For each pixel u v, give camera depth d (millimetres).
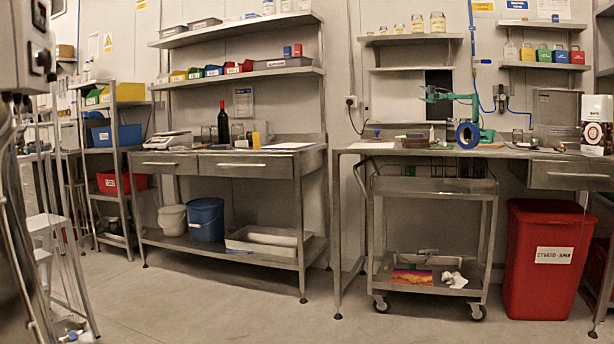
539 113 1750
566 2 1594
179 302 1964
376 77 2049
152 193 2927
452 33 1715
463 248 2089
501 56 1812
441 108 1949
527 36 1729
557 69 1629
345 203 2315
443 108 1945
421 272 1863
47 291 1640
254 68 2124
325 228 2353
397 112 2044
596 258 1625
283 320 1801
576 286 1446
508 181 1925
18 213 681
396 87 2019
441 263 1942
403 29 1875
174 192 2774
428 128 2046
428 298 1949
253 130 2459
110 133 2469
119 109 2892
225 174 2008
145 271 2373
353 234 2333
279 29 2259
